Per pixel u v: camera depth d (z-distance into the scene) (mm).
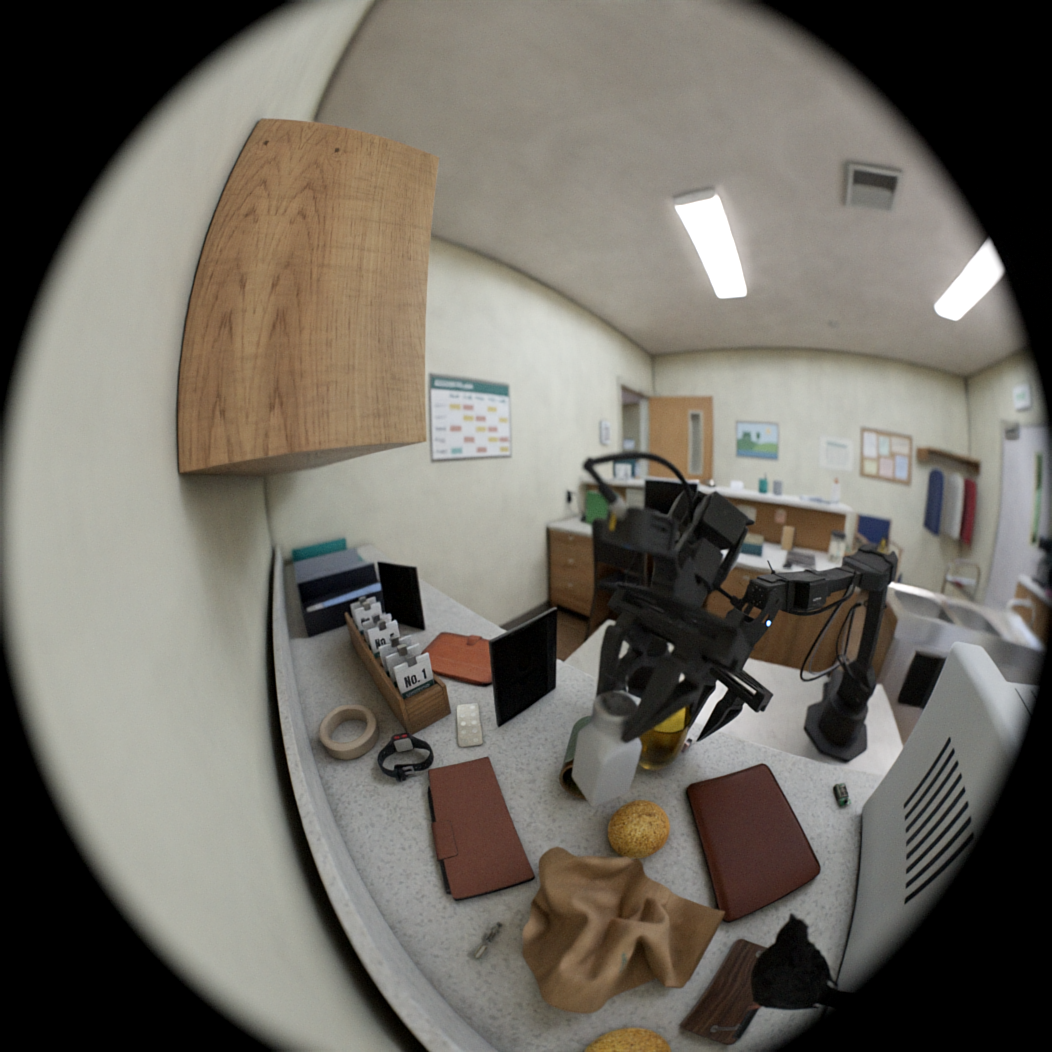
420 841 239
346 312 237
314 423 240
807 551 1520
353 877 153
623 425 10235
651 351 3717
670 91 336
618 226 1342
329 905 118
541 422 2366
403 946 112
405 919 143
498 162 866
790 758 263
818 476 2531
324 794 260
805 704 498
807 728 423
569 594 2517
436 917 152
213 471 213
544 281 2120
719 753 324
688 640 206
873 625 313
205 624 168
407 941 119
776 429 2846
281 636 470
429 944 121
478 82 394
